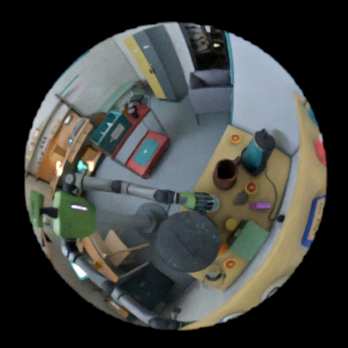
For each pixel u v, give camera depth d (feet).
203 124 6.150
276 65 0.550
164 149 5.833
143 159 5.685
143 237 5.018
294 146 1.466
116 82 6.830
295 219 0.428
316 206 0.312
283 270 0.330
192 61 4.742
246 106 1.681
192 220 1.278
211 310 1.060
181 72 5.781
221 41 5.121
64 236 1.281
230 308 0.347
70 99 4.570
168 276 4.199
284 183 1.654
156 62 4.394
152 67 4.884
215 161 2.255
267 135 1.298
